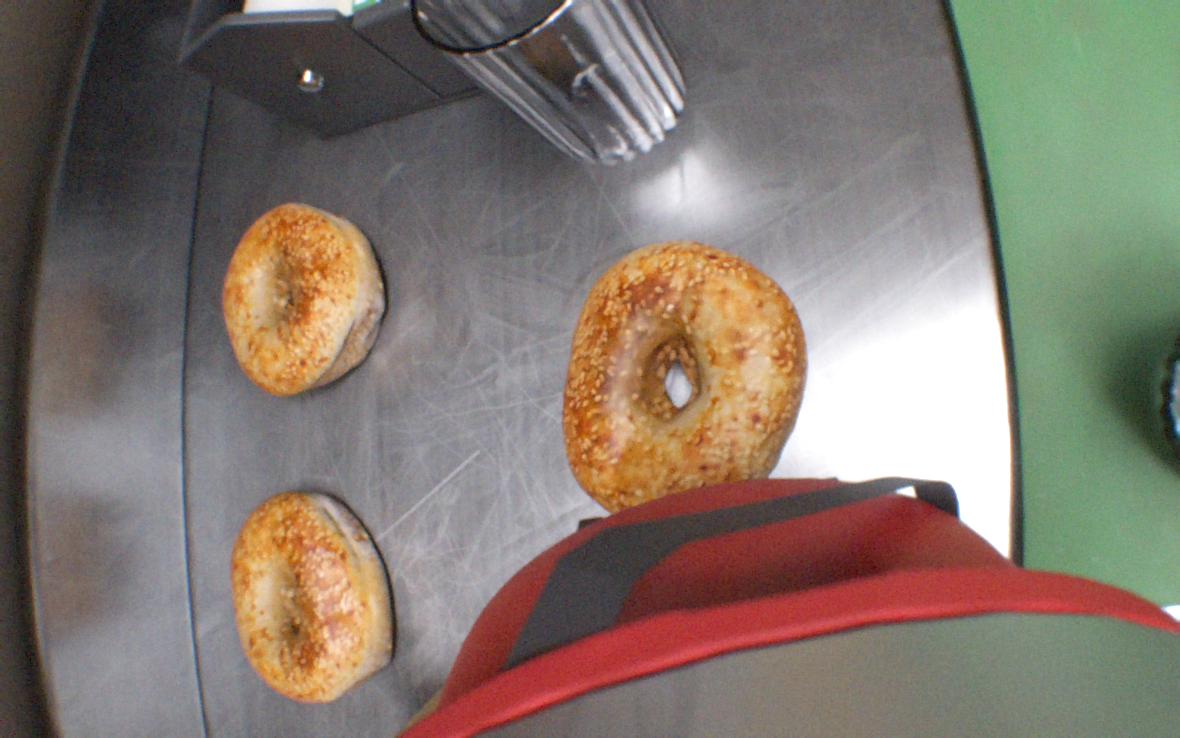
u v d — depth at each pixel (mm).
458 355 284
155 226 337
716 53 257
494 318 280
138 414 320
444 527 279
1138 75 187
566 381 239
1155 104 185
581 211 271
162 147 341
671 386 250
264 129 352
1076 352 191
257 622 272
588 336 234
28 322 266
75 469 279
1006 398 208
